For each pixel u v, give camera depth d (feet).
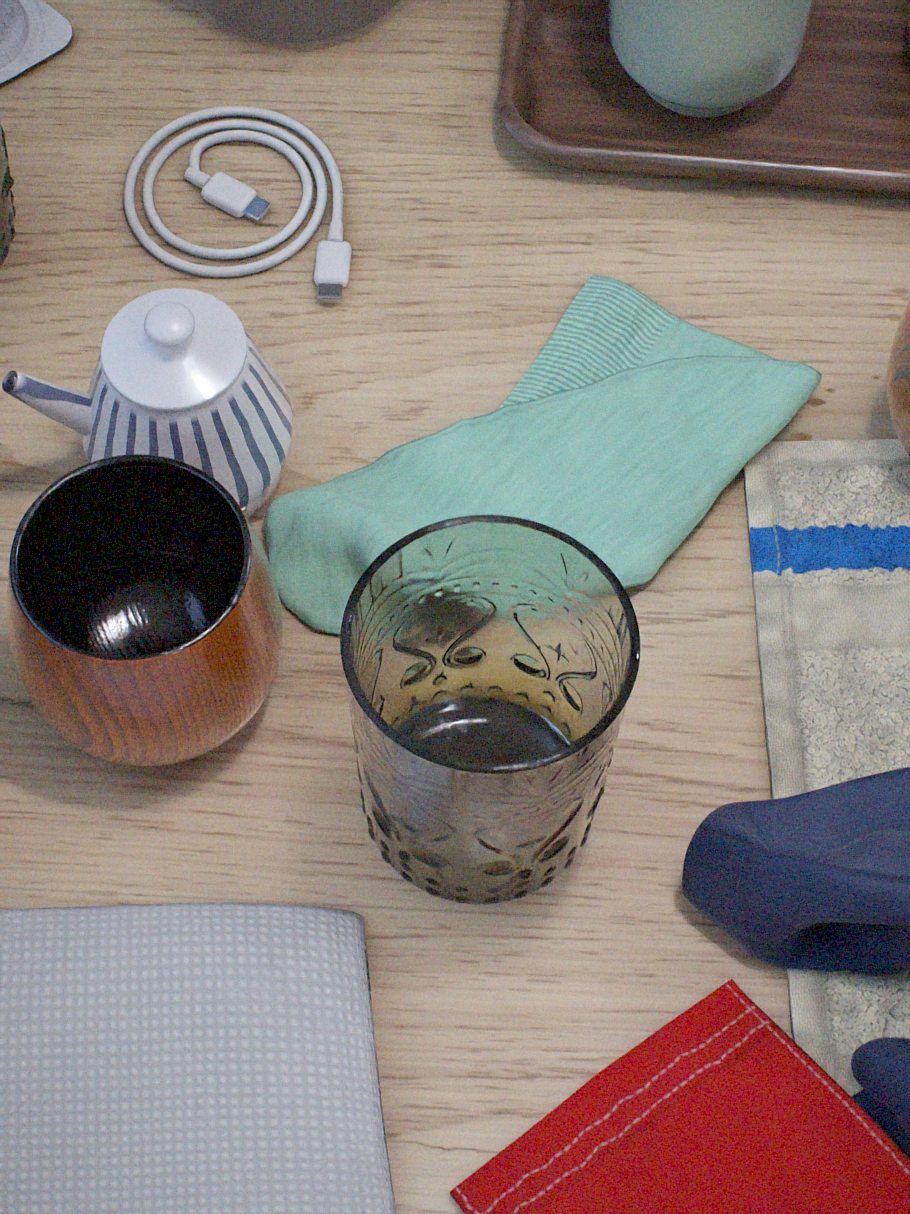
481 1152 2.410
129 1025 2.421
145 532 2.624
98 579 2.640
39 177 2.953
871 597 2.673
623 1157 2.399
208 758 2.604
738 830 2.457
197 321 2.587
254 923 2.485
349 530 2.639
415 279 2.883
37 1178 2.361
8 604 2.463
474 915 2.523
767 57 2.846
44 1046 2.409
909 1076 2.349
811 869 2.391
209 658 2.414
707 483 2.704
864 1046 2.411
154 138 2.964
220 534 2.587
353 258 2.897
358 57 3.034
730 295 2.871
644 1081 2.425
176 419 2.566
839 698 2.618
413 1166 2.404
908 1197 2.350
